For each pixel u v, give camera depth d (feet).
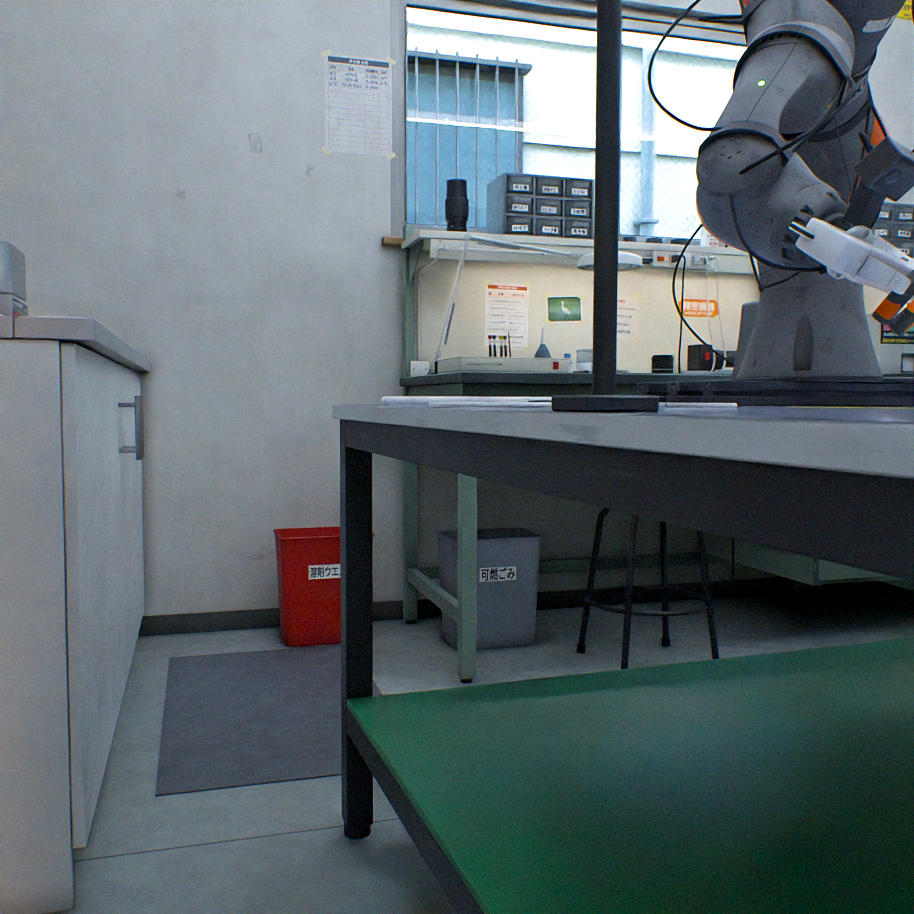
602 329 2.194
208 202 8.820
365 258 9.288
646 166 13.107
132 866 4.510
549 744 4.114
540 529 10.018
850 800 3.548
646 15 10.168
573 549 10.147
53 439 3.988
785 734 4.248
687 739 4.181
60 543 4.022
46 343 3.957
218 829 4.901
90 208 8.522
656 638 8.867
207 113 8.768
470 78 12.469
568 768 3.847
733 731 4.284
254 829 4.902
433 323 9.341
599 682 5.021
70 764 4.099
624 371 9.126
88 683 4.310
